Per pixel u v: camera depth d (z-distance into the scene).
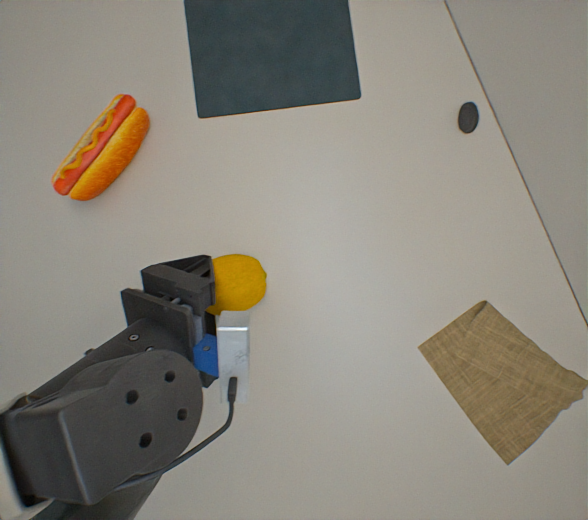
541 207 0.412
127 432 0.148
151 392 0.163
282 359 0.411
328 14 0.425
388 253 0.417
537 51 0.336
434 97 0.425
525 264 0.418
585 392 0.413
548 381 0.404
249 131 0.422
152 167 0.419
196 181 0.419
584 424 0.411
